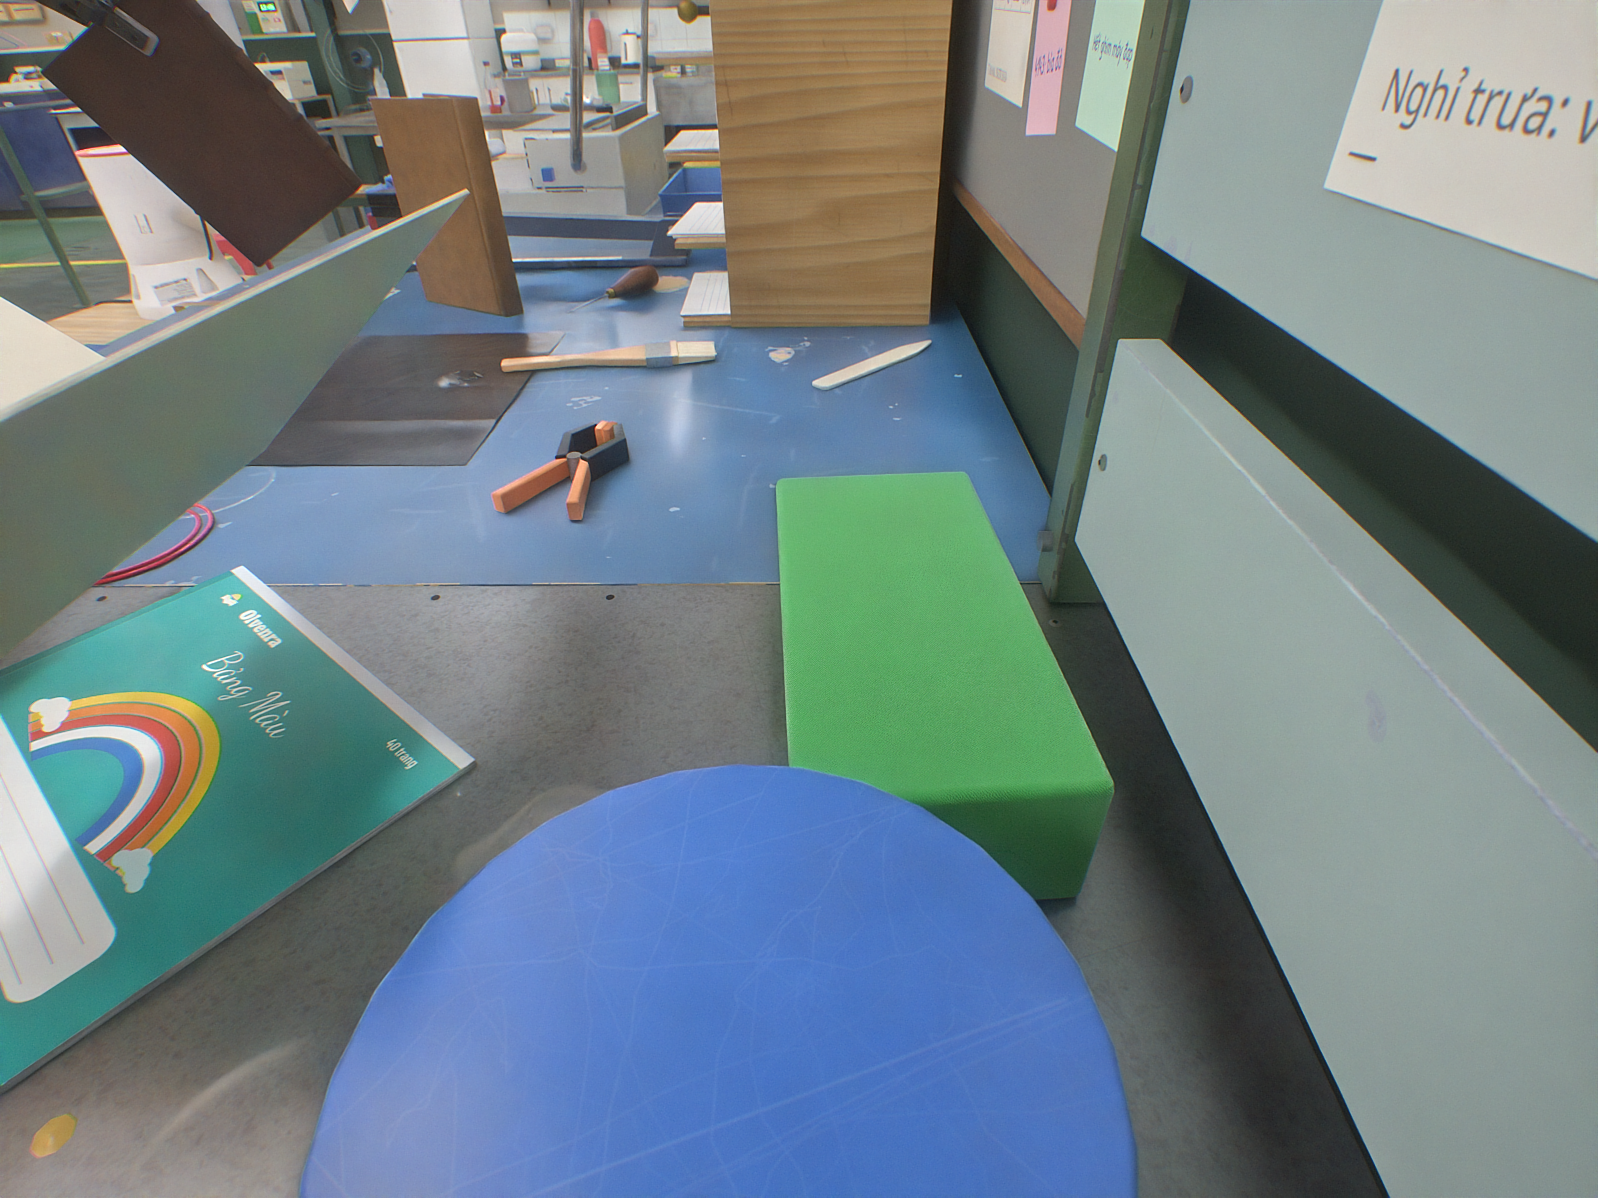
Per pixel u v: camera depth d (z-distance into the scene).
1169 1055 0.229
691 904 0.154
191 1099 0.223
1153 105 0.276
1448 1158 0.150
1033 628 0.298
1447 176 0.150
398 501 0.511
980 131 0.659
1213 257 0.244
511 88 4.008
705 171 1.272
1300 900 0.200
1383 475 0.231
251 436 0.321
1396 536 0.225
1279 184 0.208
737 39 0.648
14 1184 0.205
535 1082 0.128
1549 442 0.130
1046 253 0.469
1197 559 0.257
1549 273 0.129
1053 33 0.444
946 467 0.536
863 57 0.654
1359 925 0.178
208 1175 0.207
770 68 0.660
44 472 0.162
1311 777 0.196
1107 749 0.327
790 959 0.144
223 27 0.964
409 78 5.593
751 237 0.740
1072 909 0.268
